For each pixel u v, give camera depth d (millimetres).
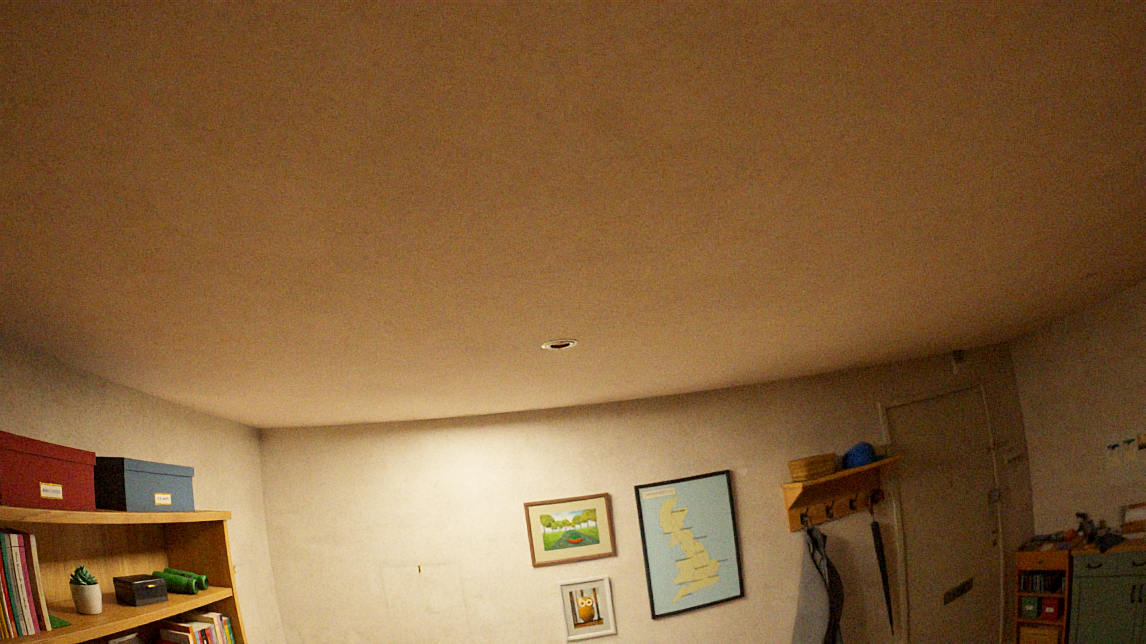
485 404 1904
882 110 447
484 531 2027
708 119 458
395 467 2036
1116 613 1377
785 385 2445
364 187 480
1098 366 2050
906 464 2445
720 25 338
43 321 528
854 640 2115
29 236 325
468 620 1899
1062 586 1909
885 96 423
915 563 2289
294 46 282
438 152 452
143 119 280
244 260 561
